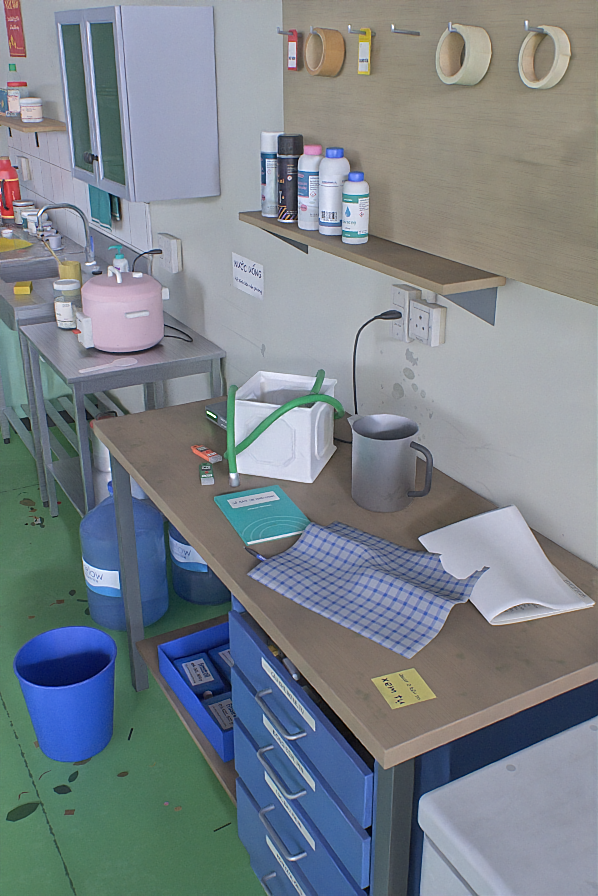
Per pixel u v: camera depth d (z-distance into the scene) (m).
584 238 1.516
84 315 3.047
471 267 1.784
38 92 4.560
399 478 1.877
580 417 1.675
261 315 2.792
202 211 3.033
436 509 1.921
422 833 1.495
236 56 2.592
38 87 4.541
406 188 1.925
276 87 2.425
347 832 1.497
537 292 1.709
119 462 2.218
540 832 1.152
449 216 1.817
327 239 2.037
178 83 2.685
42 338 3.230
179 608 3.089
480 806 1.191
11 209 4.908
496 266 1.723
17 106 4.325
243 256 2.821
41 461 3.670
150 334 3.063
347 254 1.929
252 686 1.797
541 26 1.469
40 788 2.349
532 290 1.719
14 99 4.312
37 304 3.422
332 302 2.393
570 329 1.653
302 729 1.579
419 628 1.529
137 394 4.108
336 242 2.007
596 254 1.500
